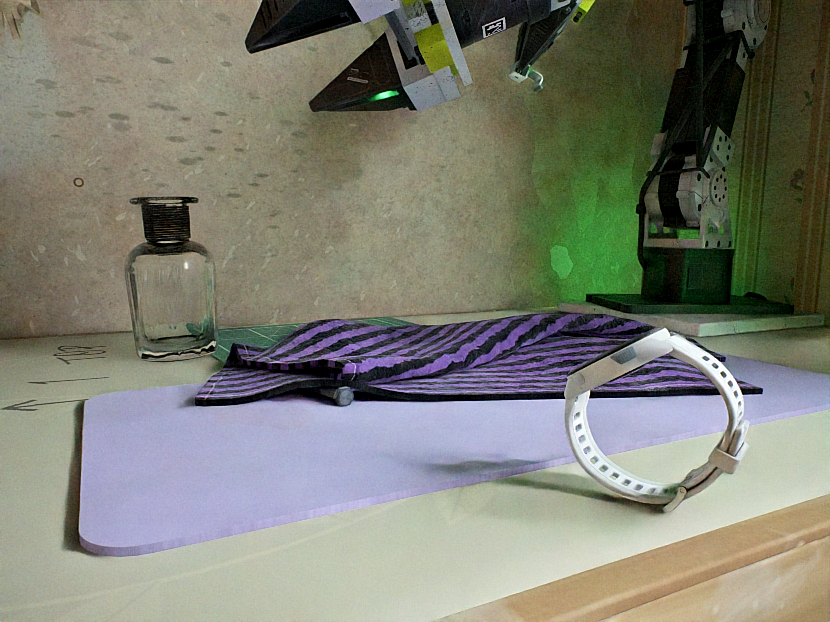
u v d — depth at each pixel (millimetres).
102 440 294
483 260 837
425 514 230
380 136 745
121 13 603
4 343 545
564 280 909
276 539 210
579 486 258
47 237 596
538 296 889
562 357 445
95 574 188
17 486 250
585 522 226
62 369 451
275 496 235
